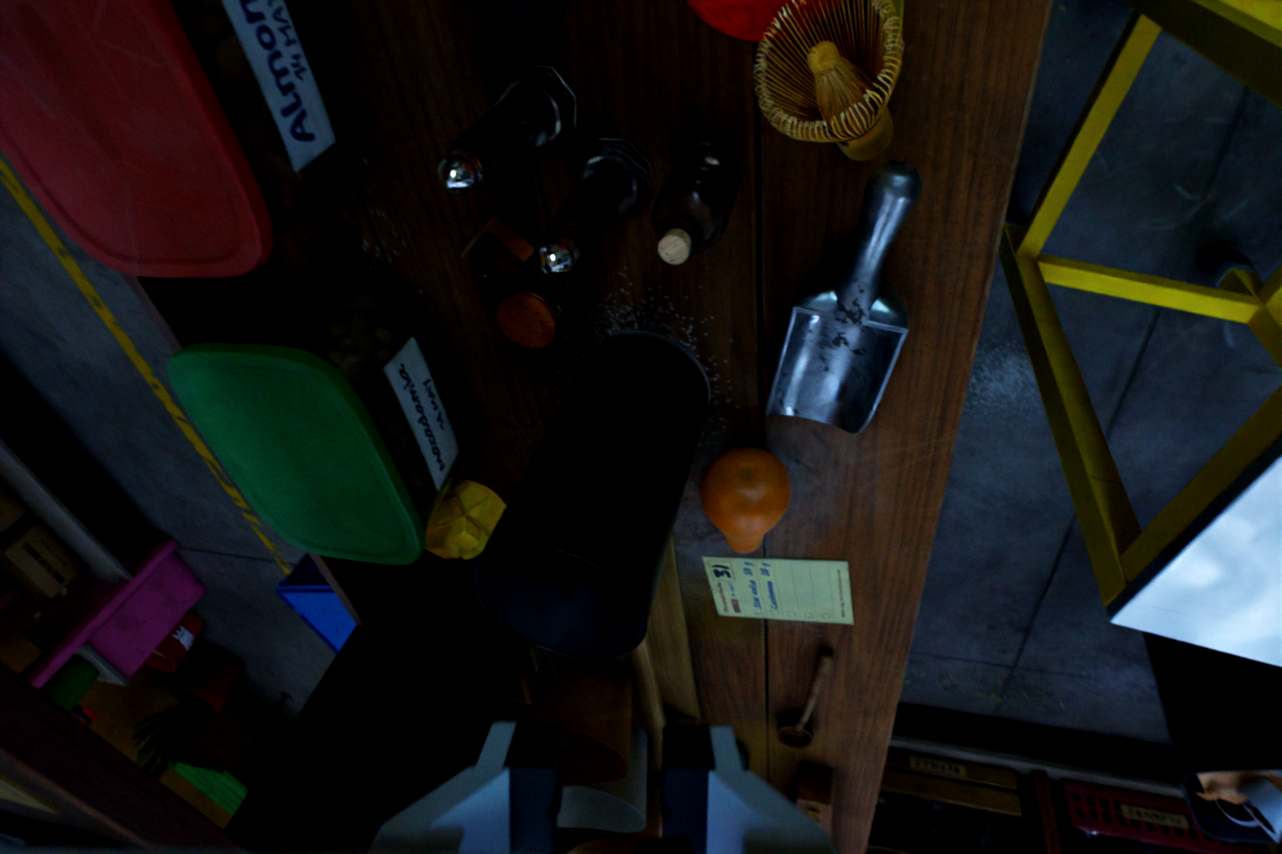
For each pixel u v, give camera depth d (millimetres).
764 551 617
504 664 640
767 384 486
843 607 625
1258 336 972
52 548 2462
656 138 393
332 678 652
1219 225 1109
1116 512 635
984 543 1681
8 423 2475
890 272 411
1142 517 1516
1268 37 566
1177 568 527
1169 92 1012
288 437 460
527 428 576
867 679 692
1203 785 1338
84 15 297
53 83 324
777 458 508
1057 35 1001
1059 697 2000
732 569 629
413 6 379
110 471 2517
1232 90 993
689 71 366
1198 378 1281
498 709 621
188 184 343
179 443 2280
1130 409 1355
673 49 361
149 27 291
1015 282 984
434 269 493
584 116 395
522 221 450
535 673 769
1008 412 1427
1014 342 1324
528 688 752
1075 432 717
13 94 334
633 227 433
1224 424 1327
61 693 2457
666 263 444
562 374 528
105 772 280
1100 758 2014
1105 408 1367
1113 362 1301
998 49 327
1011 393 1397
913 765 2087
